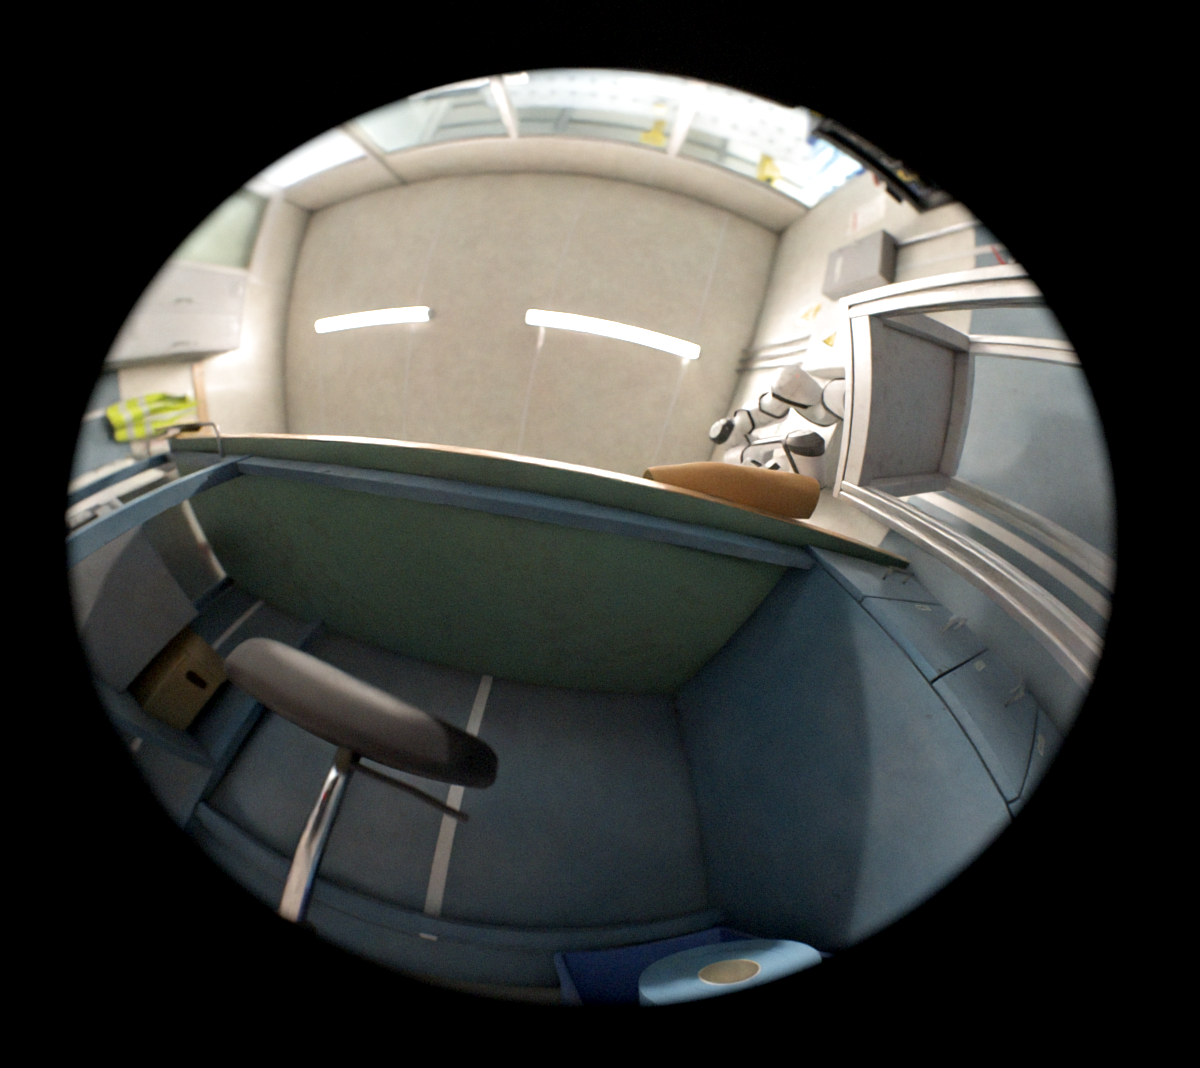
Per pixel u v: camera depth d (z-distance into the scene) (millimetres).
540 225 931
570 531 420
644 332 1364
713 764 454
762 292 1154
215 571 491
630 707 701
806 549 427
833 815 156
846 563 392
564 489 381
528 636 575
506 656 628
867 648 254
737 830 279
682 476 407
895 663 203
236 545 443
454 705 587
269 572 498
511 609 523
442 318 1299
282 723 327
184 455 230
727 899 157
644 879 248
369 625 590
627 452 1909
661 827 374
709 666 631
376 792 309
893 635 222
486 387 1621
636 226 939
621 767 523
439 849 245
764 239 878
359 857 156
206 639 346
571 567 460
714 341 1420
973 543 145
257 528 410
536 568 462
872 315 174
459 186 625
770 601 491
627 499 390
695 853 304
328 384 1445
